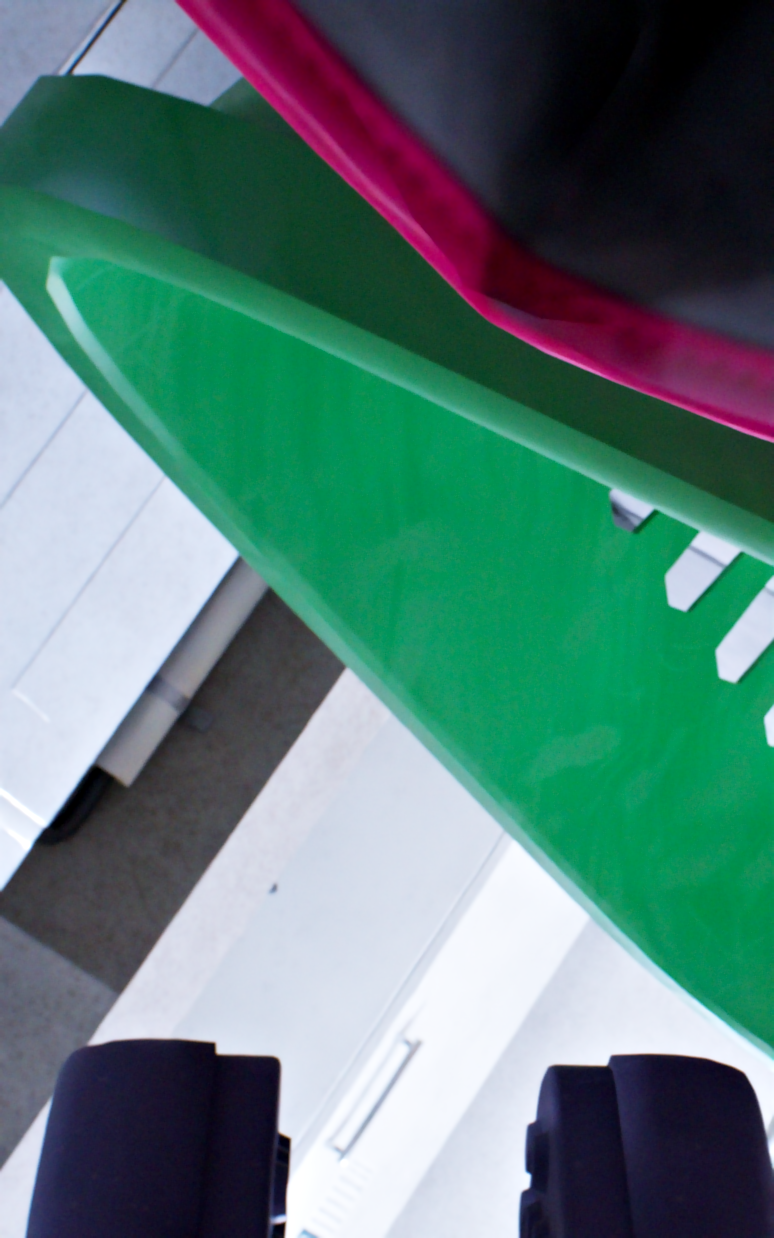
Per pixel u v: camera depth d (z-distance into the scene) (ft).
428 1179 21.257
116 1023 10.313
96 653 9.489
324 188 1.489
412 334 1.432
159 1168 0.431
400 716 2.480
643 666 2.692
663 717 2.771
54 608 9.182
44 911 10.461
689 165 1.153
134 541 9.394
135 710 10.443
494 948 20.162
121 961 10.316
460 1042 20.373
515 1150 21.213
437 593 2.382
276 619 10.766
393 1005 19.338
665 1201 0.438
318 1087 19.195
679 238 1.139
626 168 1.168
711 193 1.139
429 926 19.510
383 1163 20.144
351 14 1.087
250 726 10.602
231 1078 0.459
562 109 1.156
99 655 9.516
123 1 8.180
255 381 2.062
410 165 1.123
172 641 9.858
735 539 1.359
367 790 20.027
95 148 1.574
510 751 2.600
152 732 10.457
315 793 10.834
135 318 1.907
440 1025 19.946
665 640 2.696
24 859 10.566
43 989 10.333
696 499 1.354
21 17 8.179
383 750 20.129
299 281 1.469
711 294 1.116
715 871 2.997
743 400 1.083
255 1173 0.436
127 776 10.430
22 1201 10.294
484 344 1.414
